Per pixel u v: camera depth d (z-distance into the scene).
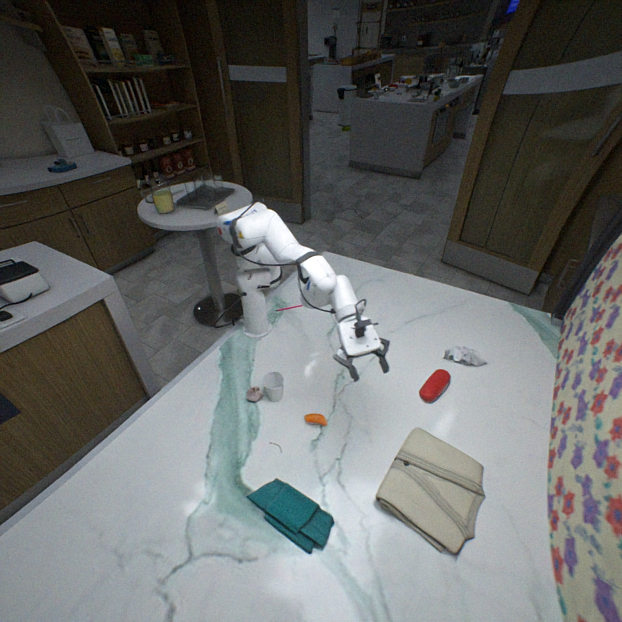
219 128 4.120
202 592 0.882
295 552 0.932
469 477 1.043
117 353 1.900
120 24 3.295
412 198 4.618
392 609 0.854
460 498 1.010
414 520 0.952
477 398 1.287
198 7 3.510
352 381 1.355
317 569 0.904
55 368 1.650
